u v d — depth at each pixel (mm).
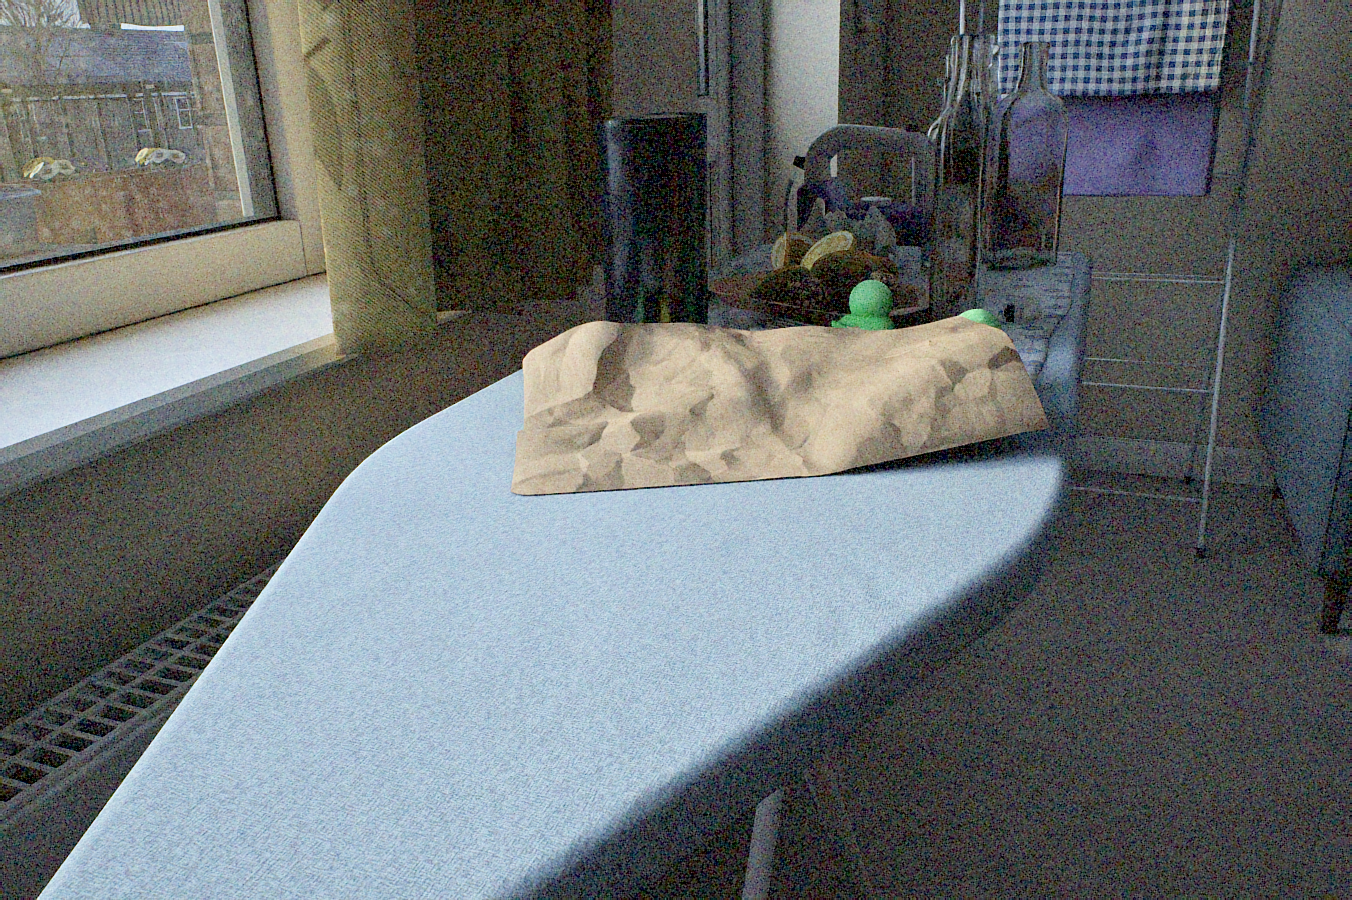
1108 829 1551
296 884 271
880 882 1465
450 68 830
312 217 1004
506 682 358
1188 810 1585
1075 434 601
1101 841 1528
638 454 556
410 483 539
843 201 1289
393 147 723
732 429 573
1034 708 1848
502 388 700
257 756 323
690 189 705
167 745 330
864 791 1651
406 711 344
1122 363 2808
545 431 576
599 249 1089
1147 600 2202
